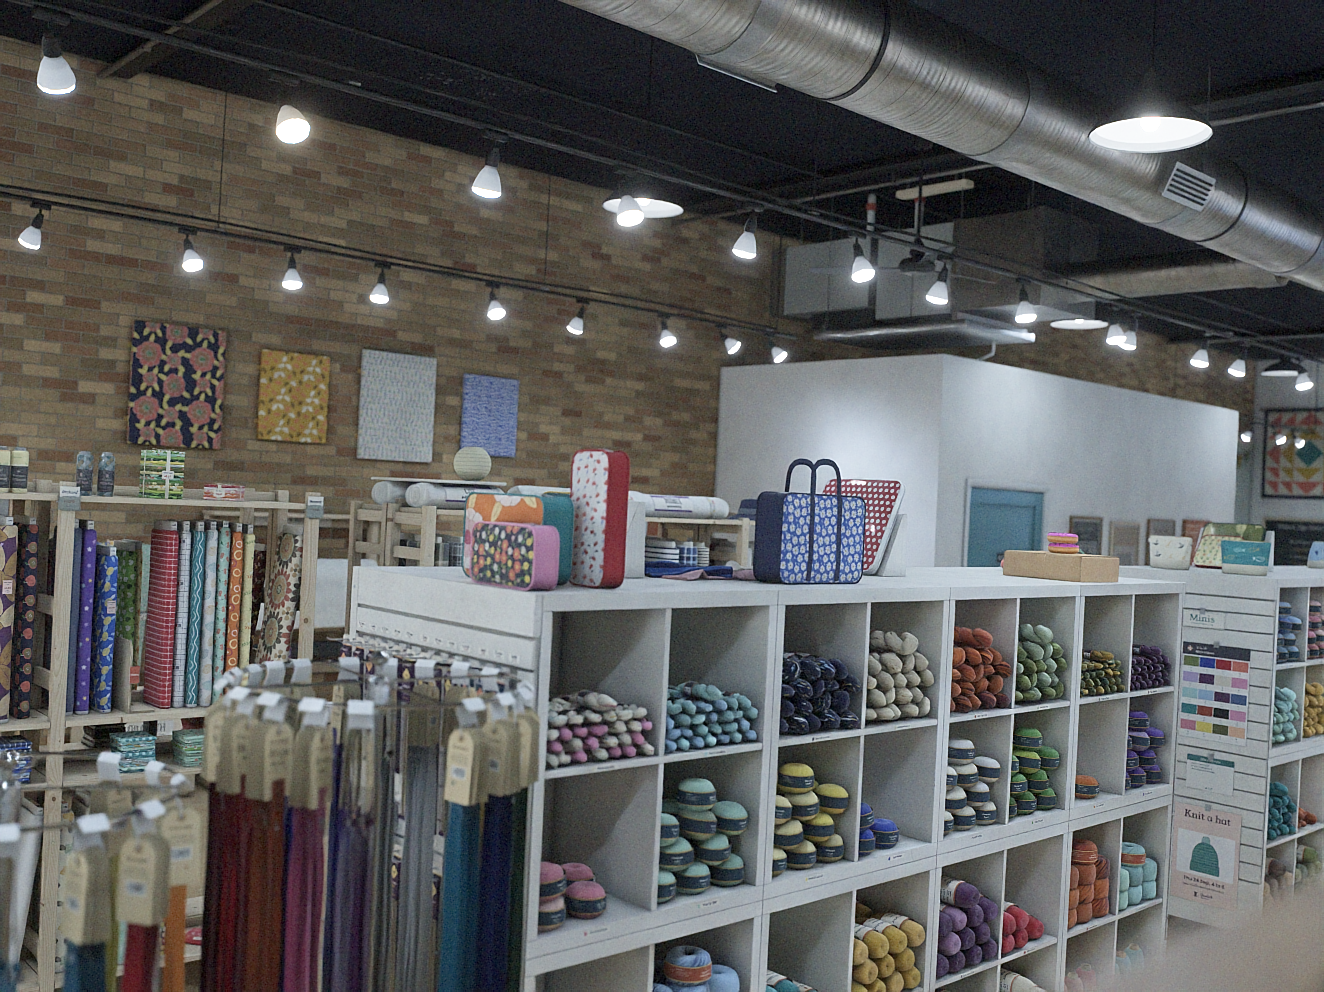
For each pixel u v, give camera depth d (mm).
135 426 7341
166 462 4350
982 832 3755
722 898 3025
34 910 4397
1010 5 5781
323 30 6544
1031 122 4981
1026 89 4910
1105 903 4288
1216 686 5508
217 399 7665
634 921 2839
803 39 4126
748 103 7420
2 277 6867
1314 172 8195
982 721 3919
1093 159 5353
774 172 8941
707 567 3413
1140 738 4444
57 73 3317
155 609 4502
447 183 8743
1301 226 6731
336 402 8233
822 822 3289
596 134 8217
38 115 6962
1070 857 4101
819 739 3247
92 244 7180
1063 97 5099
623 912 2861
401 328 8537
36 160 6964
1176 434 11280
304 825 2056
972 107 4754
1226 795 5457
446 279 8762
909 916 3630
